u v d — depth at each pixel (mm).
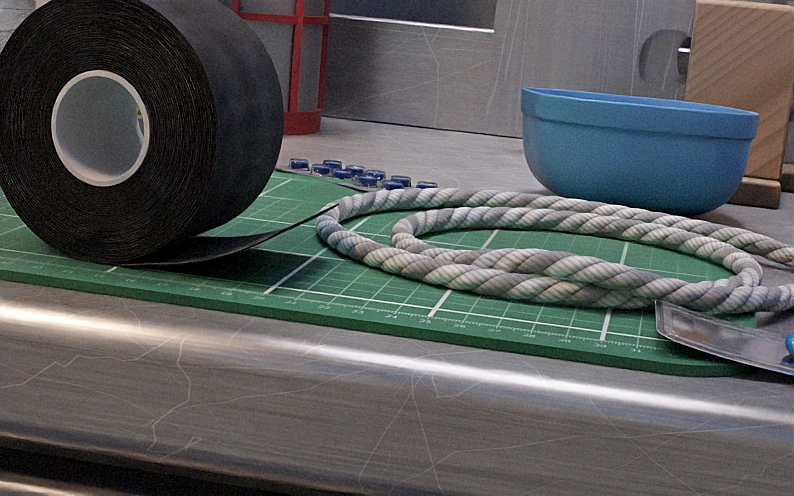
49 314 410
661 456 376
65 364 407
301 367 394
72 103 455
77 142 460
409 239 492
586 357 401
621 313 448
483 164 767
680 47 883
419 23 893
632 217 594
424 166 741
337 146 786
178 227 443
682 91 795
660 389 382
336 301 431
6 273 433
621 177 614
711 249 537
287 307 419
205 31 448
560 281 449
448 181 699
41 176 453
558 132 618
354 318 413
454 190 603
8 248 461
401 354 395
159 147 440
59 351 407
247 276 453
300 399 394
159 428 405
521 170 758
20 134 453
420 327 410
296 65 807
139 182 443
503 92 816
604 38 800
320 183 640
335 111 911
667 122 607
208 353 399
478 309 437
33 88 449
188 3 462
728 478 374
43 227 455
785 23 696
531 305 448
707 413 375
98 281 429
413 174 711
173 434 404
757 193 703
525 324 424
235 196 466
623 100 702
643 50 826
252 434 399
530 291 448
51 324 408
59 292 426
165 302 424
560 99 614
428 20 912
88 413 408
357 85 906
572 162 616
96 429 409
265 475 402
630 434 377
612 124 607
